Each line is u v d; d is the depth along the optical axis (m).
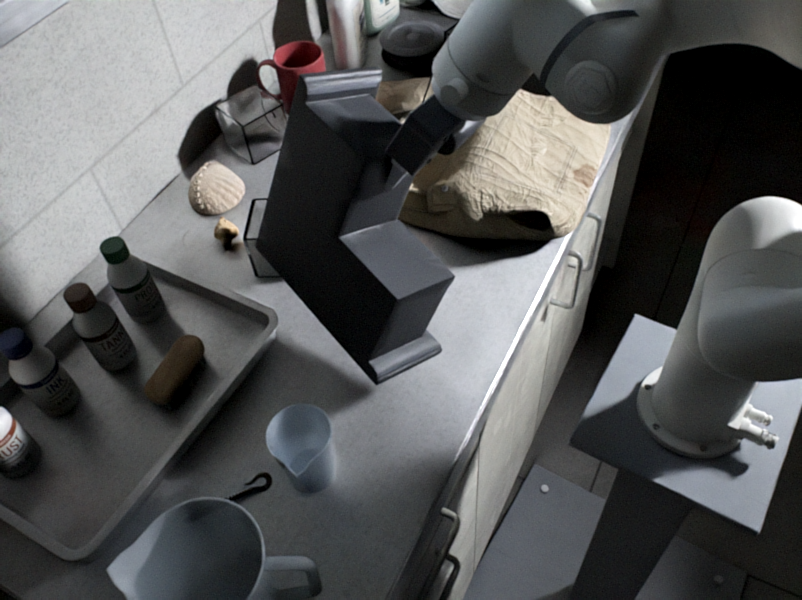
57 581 0.726
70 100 0.898
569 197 0.984
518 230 0.949
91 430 0.832
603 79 0.520
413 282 0.717
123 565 0.731
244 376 0.860
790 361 0.562
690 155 2.410
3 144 0.834
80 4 0.866
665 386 0.797
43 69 0.850
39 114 0.865
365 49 1.264
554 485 1.689
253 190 1.085
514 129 1.049
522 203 0.947
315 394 0.847
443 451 0.789
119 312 0.944
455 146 0.641
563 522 1.631
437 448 0.791
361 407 0.831
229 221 1.045
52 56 0.855
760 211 0.625
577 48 0.522
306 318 0.921
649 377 0.875
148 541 0.746
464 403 0.825
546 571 1.565
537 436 1.786
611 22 0.521
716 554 1.576
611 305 2.031
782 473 1.683
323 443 0.805
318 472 0.783
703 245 2.151
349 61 1.236
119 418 0.840
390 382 0.850
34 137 0.869
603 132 1.077
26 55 0.824
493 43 0.557
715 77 2.676
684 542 1.585
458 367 0.857
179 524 0.755
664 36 0.568
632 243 2.175
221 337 0.906
